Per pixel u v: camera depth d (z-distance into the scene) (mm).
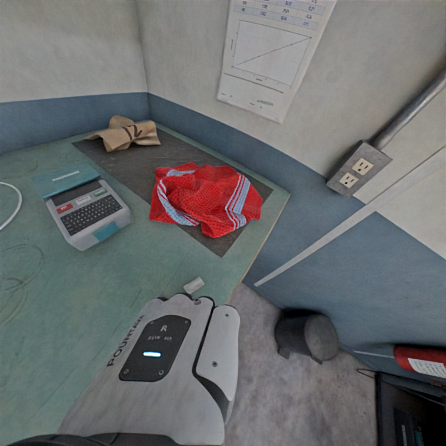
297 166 397
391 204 316
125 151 387
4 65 222
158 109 513
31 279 171
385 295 488
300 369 882
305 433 686
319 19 195
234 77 313
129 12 313
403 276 404
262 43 248
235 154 481
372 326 644
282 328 925
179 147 460
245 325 985
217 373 53
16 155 287
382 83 209
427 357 484
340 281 580
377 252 411
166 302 104
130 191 309
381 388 840
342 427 728
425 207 278
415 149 236
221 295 233
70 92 323
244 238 309
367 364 953
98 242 228
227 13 248
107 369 52
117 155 369
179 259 251
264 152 423
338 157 324
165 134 497
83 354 146
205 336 73
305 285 739
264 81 293
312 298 781
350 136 285
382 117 237
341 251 488
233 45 271
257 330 982
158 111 519
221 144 482
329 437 691
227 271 260
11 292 157
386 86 209
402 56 180
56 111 322
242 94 331
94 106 384
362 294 553
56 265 191
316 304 798
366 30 182
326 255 539
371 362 900
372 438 716
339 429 720
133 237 251
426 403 827
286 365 882
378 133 254
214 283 242
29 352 133
